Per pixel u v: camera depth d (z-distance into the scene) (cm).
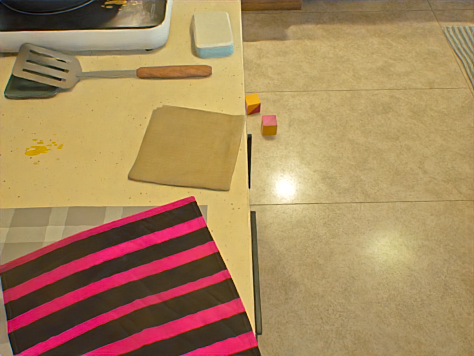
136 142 63.1
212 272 51.1
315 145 175.3
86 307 48.4
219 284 50.3
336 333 132.1
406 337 131.3
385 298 138.4
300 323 133.9
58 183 58.9
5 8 72.2
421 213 156.5
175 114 65.7
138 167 59.6
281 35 216.9
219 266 51.6
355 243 149.7
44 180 59.2
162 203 57.0
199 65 70.6
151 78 71.0
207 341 46.6
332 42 213.4
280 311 136.1
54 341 46.4
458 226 153.4
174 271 51.2
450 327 133.0
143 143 62.4
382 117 184.0
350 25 221.3
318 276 142.8
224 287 50.1
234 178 59.2
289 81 197.3
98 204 56.9
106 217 55.6
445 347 129.6
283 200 160.0
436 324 133.5
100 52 75.0
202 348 46.1
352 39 214.7
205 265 51.6
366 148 174.2
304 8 230.1
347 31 218.4
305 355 128.4
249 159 85.2
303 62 204.9
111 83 70.4
